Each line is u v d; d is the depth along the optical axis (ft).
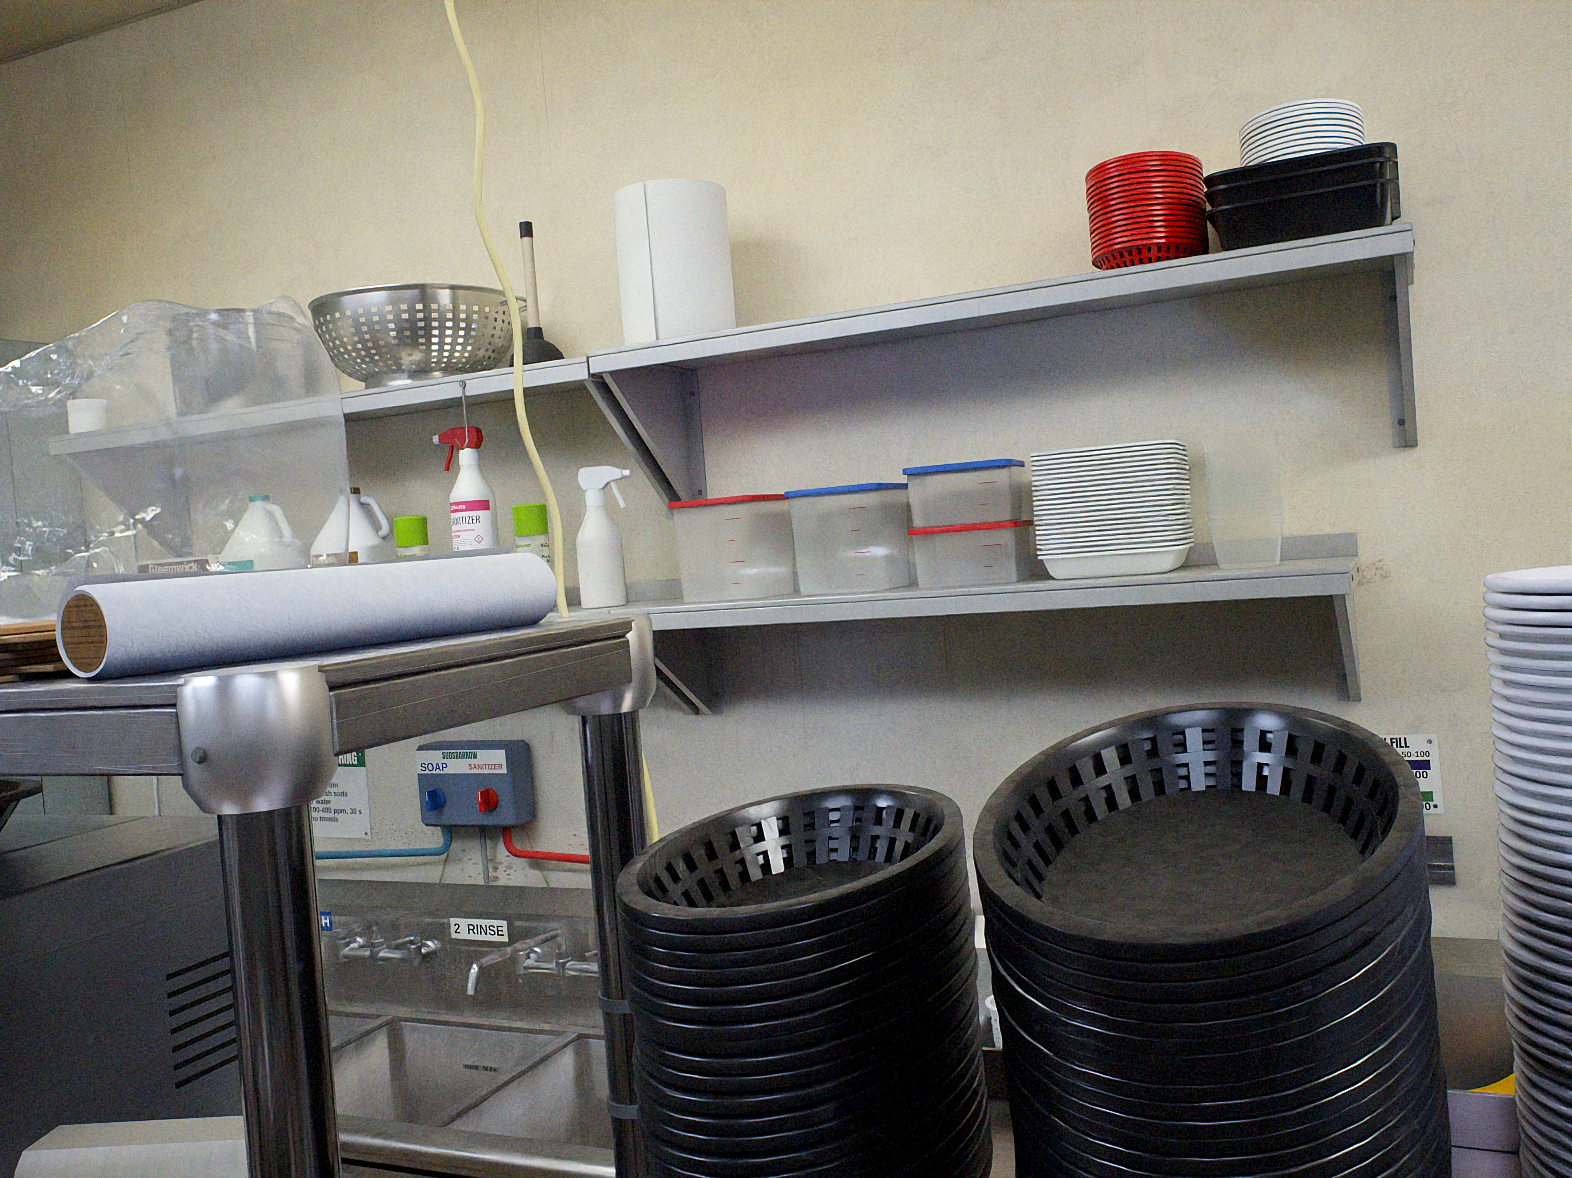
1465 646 7.230
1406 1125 1.676
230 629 2.253
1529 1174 2.074
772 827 2.451
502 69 9.542
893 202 8.407
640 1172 2.953
